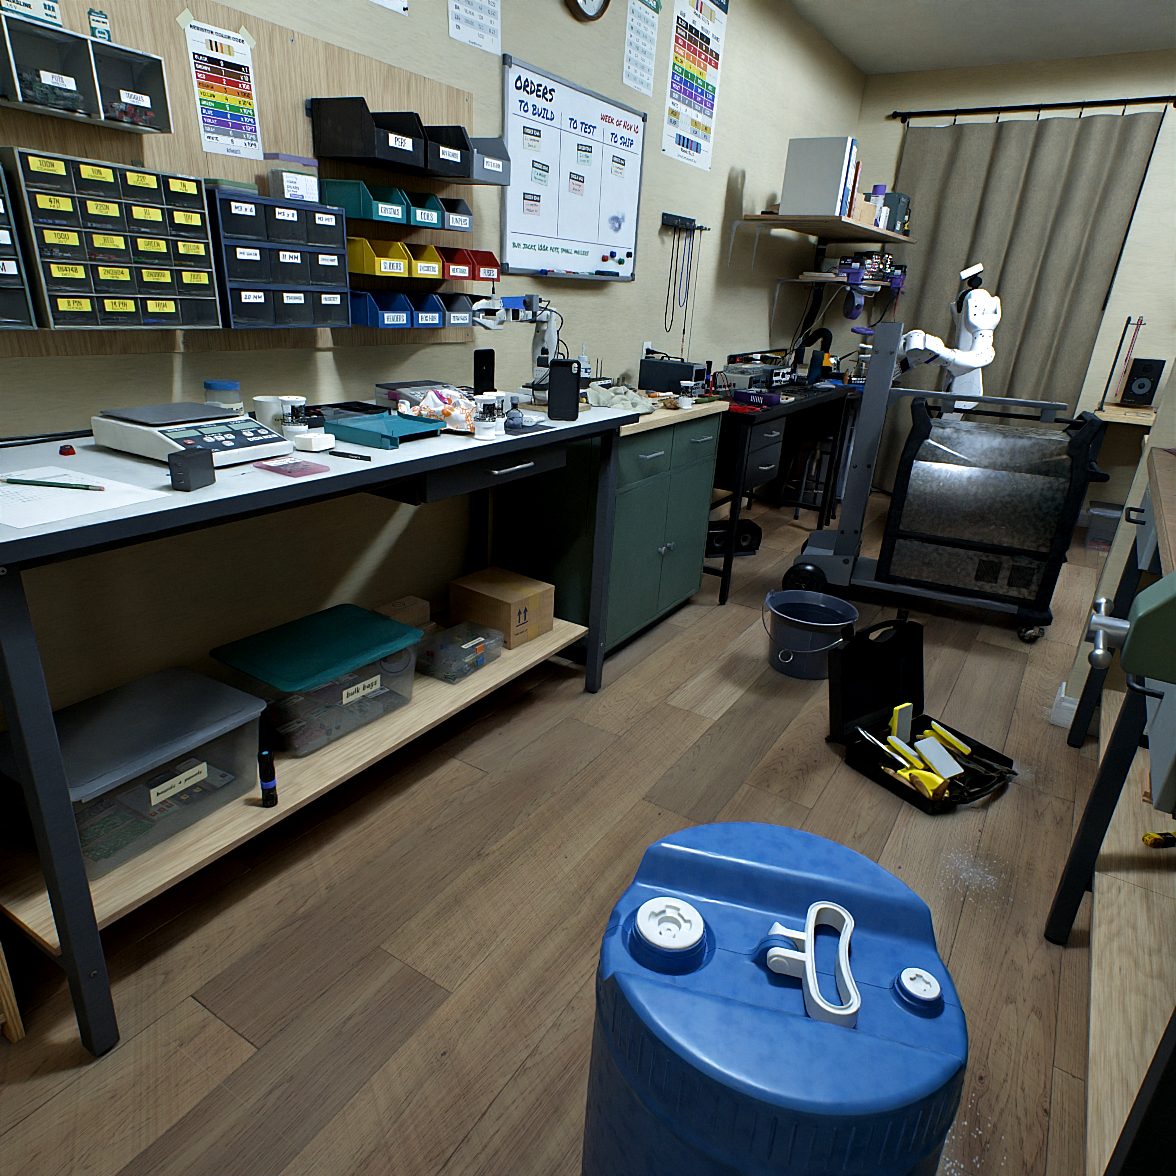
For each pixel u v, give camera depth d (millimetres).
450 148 1904
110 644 1717
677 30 2983
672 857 878
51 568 1580
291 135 1771
